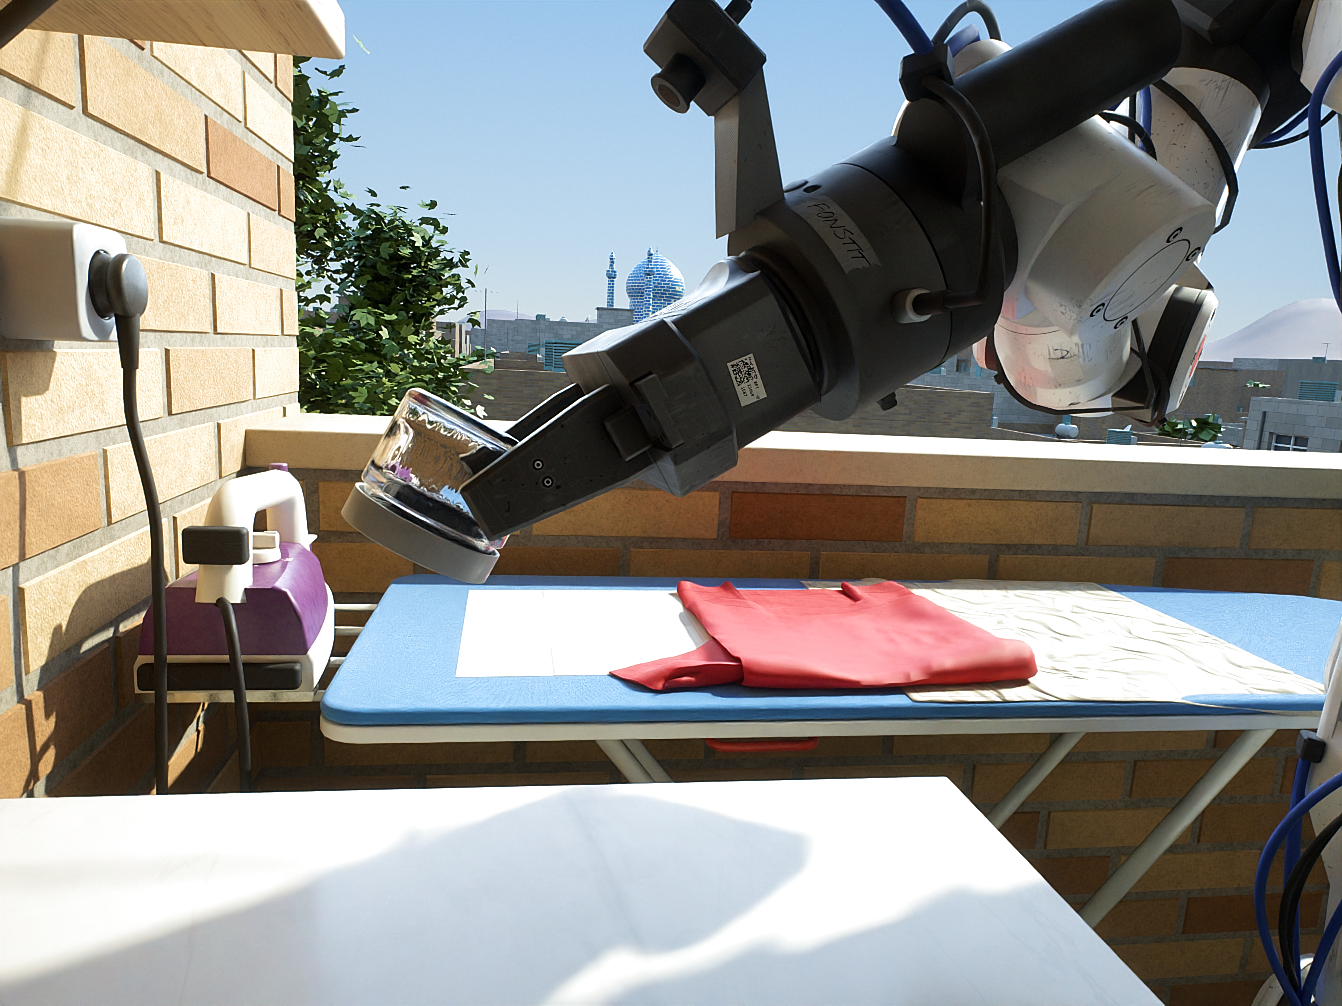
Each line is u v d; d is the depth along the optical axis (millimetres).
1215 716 678
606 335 342
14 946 356
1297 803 573
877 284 303
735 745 651
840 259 301
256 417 940
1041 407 560
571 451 290
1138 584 1110
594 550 998
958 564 1068
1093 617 888
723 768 1074
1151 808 1175
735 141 315
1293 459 1189
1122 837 1174
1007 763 1130
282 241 1023
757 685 643
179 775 756
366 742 583
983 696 657
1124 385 538
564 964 362
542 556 991
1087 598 962
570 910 397
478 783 1028
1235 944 1235
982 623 847
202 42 409
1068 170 321
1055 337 438
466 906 396
